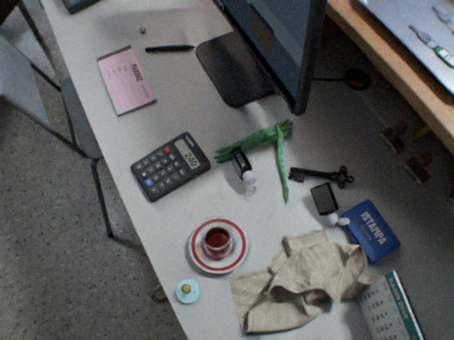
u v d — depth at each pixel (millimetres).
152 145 902
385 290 653
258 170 864
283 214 817
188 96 959
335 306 731
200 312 737
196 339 715
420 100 631
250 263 775
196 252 775
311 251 757
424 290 734
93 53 1040
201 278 766
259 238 797
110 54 1023
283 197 834
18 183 1729
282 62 746
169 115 937
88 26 1089
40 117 1054
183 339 1417
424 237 781
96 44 1054
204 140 902
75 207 1666
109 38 1062
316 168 861
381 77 966
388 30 700
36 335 1433
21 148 1811
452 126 604
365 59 993
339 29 1008
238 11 836
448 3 728
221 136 905
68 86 1381
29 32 2167
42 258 1570
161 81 984
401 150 862
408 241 779
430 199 817
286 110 930
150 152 894
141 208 835
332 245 766
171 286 761
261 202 831
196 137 907
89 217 1644
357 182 842
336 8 729
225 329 722
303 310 710
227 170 867
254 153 883
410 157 864
